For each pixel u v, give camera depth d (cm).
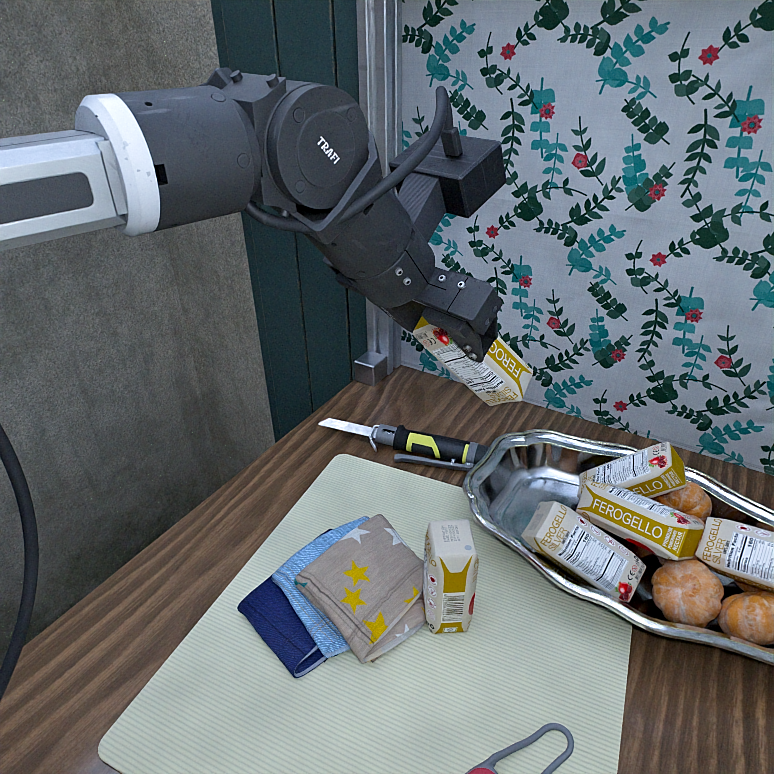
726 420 67.0
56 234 21.5
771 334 60.0
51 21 93.1
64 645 49.0
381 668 46.8
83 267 110.5
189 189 23.6
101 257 113.3
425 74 66.6
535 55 59.5
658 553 49.5
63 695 45.1
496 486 62.5
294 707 44.1
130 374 127.2
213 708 44.0
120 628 50.4
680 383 67.9
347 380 115.0
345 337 109.5
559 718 43.1
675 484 54.9
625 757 40.9
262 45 88.5
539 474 66.4
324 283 105.7
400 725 42.9
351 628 46.3
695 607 46.9
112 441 127.8
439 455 69.1
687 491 56.1
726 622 46.9
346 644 47.7
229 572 55.7
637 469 56.2
